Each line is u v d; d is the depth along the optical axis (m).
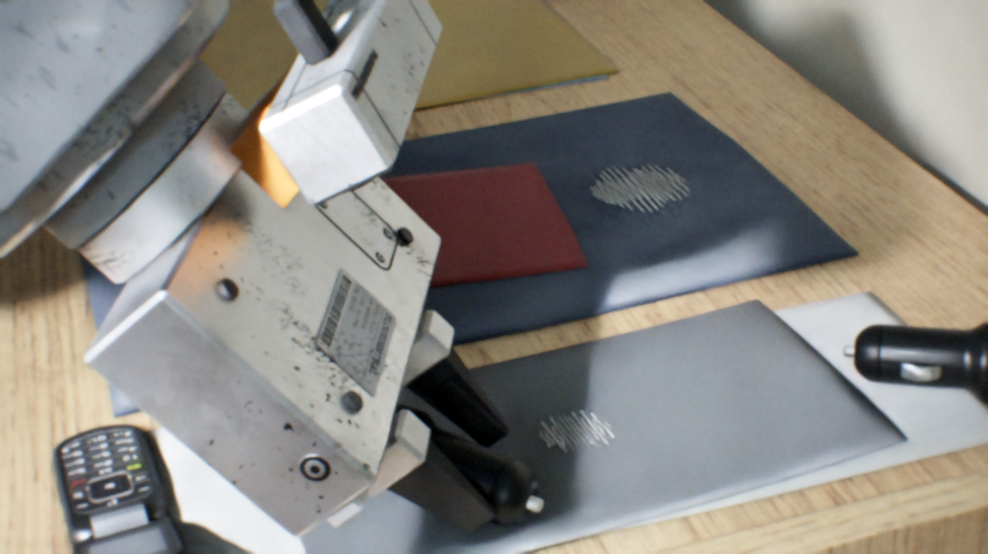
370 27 0.381
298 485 0.389
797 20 0.802
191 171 0.390
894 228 0.621
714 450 0.487
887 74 0.723
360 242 0.449
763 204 0.639
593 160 0.683
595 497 0.468
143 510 0.455
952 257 0.598
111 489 0.472
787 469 0.478
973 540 0.469
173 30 0.355
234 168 0.397
